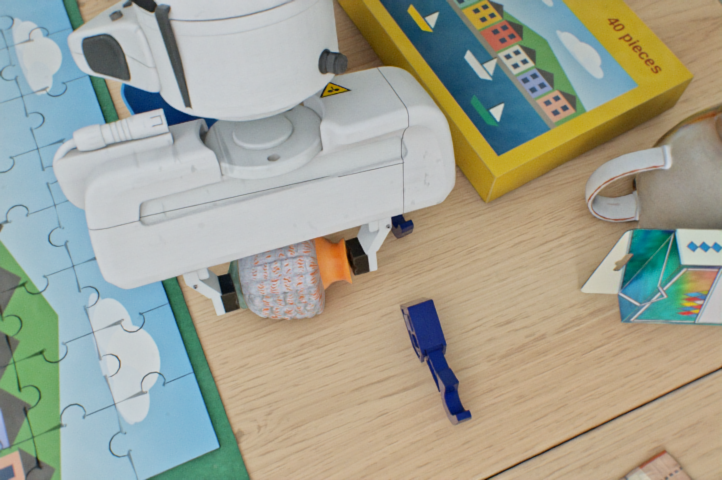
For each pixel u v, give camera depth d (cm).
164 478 43.0
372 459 44.0
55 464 43.0
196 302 48.1
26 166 51.6
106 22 34.2
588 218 51.4
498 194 50.3
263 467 43.7
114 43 33.7
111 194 35.4
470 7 53.7
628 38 52.7
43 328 46.6
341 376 46.2
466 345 47.2
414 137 38.6
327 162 38.4
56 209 50.2
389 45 53.1
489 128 49.1
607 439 45.0
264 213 38.9
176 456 43.3
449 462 44.0
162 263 38.9
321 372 46.3
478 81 50.8
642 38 52.7
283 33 30.5
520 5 53.8
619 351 47.2
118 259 37.9
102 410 44.4
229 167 36.0
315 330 47.4
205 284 41.8
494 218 51.2
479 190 50.6
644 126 54.8
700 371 46.8
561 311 48.3
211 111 32.2
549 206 51.7
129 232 37.1
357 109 37.2
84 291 47.7
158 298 47.6
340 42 57.7
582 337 47.6
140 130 35.2
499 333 47.6
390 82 38.9
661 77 51.2
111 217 36.2
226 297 43.0
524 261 49.8
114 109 54.2
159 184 35.9
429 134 38.3
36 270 48.3
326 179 38.8
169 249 38.5
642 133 54.5
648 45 52.4
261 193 38.4
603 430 45.2
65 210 50.2
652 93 50.6
